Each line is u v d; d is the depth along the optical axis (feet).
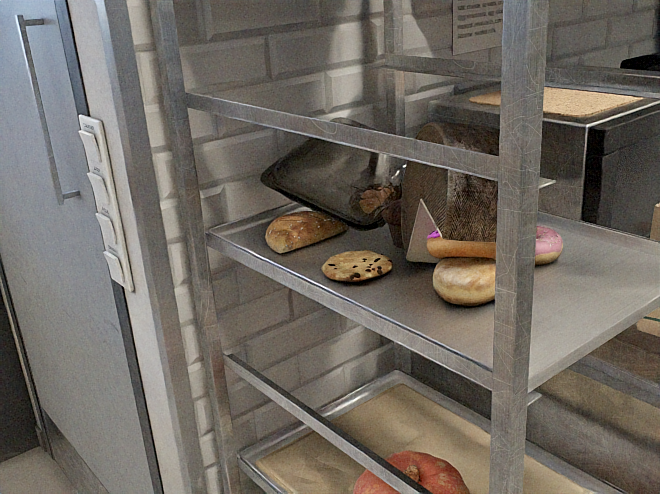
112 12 3.181
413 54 4.456
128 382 4.597
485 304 2.801
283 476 4.038
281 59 3.829
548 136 3.841
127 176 3.537
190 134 3.390
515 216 1.896
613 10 5.706
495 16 4.820
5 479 7.327
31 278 5.895
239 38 3.649
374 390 4.784
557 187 3.892
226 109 3.075
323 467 4.087
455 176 2.628
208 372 3.893
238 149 3.809
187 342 3.945
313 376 4.635
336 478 3.994
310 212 3.609
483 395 4.687
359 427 4.409
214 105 3.146
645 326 3.564
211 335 3.785
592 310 2.701
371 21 4.170
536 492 3.793
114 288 4.211
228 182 3.839
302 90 3.973
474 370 2.323
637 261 3.078
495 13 4.812
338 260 3.207
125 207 3.713
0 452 7.540
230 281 4.007
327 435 3.223
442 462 3.609
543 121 3.838
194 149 3.647
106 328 4.628
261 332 4.264
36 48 4.080
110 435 5.370
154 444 4.550
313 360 4.597
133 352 4.287
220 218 3.853
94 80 3.532
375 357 4.980
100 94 3.525
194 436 4.123
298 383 4.579
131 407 4.711
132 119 3.373
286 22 3.788
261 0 3.657
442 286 2.780
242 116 2.988
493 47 4.909
